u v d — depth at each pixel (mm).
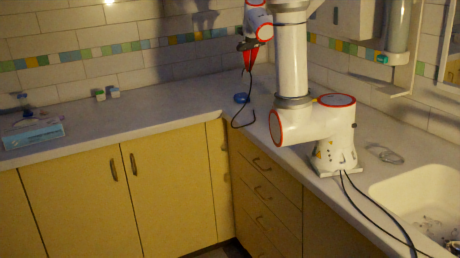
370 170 1249
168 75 2206
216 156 1901
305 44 1090
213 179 1943
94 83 2050
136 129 1658
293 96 1119
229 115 1733
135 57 2092
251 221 1854
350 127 1191
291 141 1157
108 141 1620
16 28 1815
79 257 1780
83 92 2043
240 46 1590
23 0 1788
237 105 1828
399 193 1230
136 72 2123
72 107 1948
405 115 1536
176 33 2139
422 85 1429
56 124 1615
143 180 1777
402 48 1389
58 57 1933
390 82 1567
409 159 1293
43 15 1842
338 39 1793
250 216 1850
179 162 1823
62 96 2007
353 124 1186
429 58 1375
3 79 1867
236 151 1818
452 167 1233
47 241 1687
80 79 2014
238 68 2370
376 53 1599
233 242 2247
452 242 1113
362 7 1463
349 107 1157
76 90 2025
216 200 1998
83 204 1696
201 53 2242
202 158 1869
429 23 1342
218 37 2253
